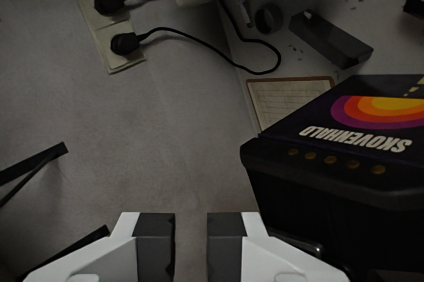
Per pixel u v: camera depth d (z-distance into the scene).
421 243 0.280
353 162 0.317
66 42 0.602
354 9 0.489
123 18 0.635
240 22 0.689
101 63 0.638
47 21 0.582
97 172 0.662
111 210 0.687
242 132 0.832
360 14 0.485
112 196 0.684
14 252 0.605
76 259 0.072
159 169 0.730
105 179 0.672
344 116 0.415
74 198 0.646
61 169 0.627
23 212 0.604
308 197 0.355
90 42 0.623
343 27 0.515
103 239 0.082
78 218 0.655
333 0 0.508
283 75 0.660
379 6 0.459
